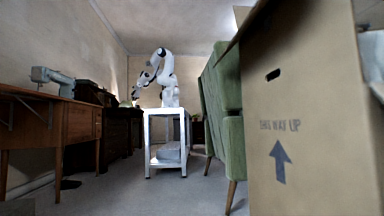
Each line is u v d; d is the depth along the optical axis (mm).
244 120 794
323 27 359
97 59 2506
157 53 1688
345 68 315
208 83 1219
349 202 316
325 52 356
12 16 1175
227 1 2458
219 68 889
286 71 485
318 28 372
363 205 292
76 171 1812
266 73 593
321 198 379
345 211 324
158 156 1633
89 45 2274
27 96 901
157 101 4130
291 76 464
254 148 699
